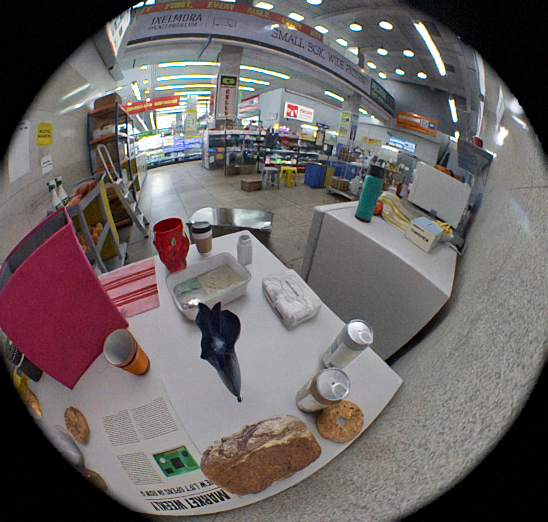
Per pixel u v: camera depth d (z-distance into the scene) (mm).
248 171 4926
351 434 178
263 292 442
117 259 1295
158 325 342
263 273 521
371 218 602
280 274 442
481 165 497
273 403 249
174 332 337
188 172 5150
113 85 1206
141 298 389
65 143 559
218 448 131
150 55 1905
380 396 248
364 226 574
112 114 1332
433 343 305
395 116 8750
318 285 797
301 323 396
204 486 92
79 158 939
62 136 462
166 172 5416
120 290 394
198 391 248
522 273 62
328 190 3860
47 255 113
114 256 1311
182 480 91
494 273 159
